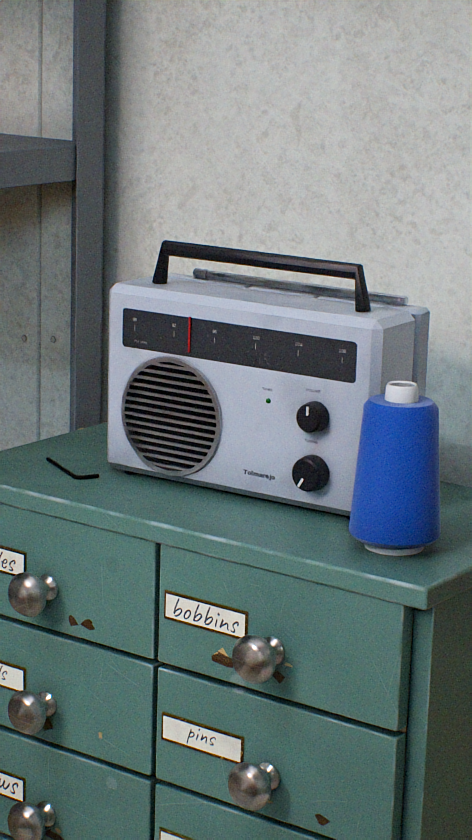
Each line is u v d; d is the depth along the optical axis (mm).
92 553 1389
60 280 1720
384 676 1252
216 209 1601
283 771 1317
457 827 1321
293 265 1372
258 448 1389
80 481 1445
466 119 1446
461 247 1468
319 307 1364
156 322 1420
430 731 1263
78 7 1578
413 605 1226
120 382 1449
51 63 1681
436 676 1257
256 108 1559
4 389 1786
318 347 1345
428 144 1469
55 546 1410
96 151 1626
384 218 1504
